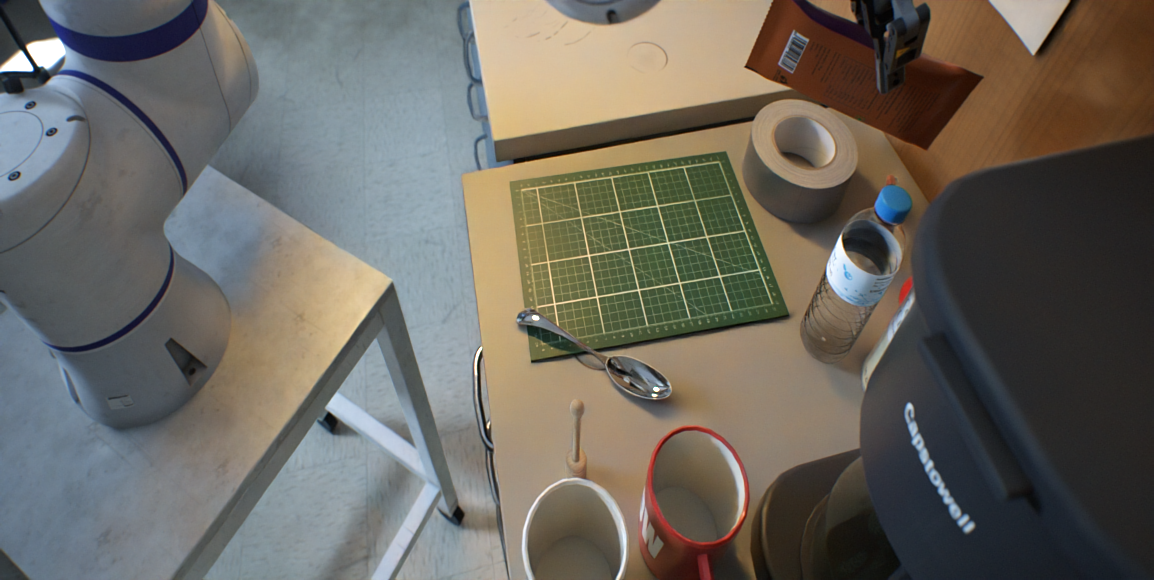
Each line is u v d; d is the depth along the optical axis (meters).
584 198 0.733
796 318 0.652
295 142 2.123
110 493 0.695
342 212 1.960
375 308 0.841
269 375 0.776
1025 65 0.598
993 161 0.649
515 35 0.888
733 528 0.438
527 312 0.638
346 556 1.412
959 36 0.671
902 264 0.693
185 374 0.759
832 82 0.551
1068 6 0.548
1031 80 0.593
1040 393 0.228
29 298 0.597
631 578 0.513
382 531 1.443
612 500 0.446
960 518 0.265
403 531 1.236
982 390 0.235
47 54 2.351
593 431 0.581
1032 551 0.238
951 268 0.259
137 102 0.649
